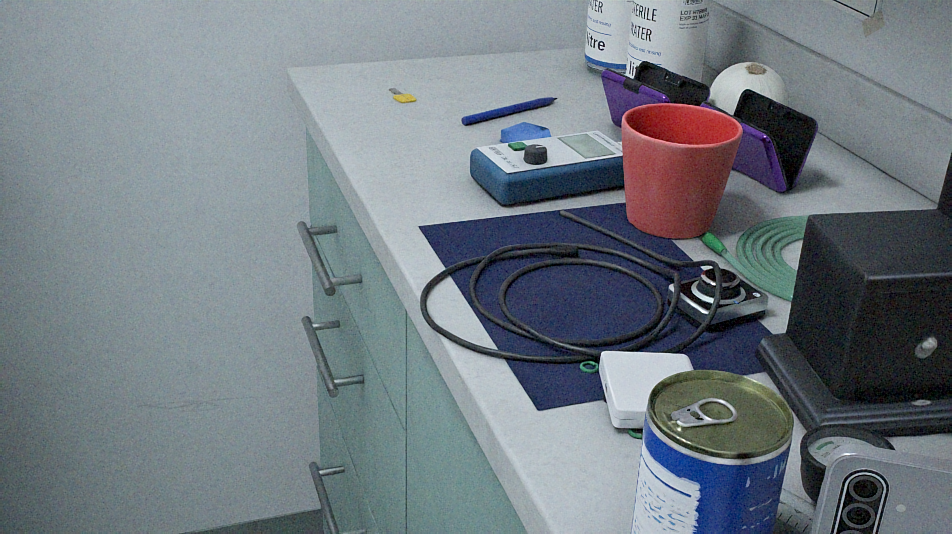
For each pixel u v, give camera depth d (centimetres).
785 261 95.0
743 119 114.5
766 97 111.0
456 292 88.4
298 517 181.7
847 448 44.2
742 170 111.7
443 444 93.7
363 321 121.1
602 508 65.5
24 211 144.5
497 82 136.1
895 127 111.0
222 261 156.7
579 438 71.6
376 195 104.8
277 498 178.8
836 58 121.2
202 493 173.7
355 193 106.5
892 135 111.6
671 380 57.8
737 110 114.3
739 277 88.1
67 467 163.9
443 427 93.0
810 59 123.1
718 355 81.0
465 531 90.3
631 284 90.3
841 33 119.8
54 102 139.4
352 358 130.4
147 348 159.2
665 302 87.8
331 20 145.9
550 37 157.0
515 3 153.0
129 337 157.5
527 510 67.6
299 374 169.4
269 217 155.9
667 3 122.0
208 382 165.0
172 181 149.0
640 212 98.0
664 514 55.3
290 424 173.1
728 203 105.6
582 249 95.7
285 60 146.4
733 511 53.7
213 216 153.2
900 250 71.3
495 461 72.8
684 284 86.9
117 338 157.0
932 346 71.4
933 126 105.8
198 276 156.6
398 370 107.1
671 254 95.4
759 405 56.3
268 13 142.8
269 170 152.7
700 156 92.8
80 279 151.2
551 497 66.3
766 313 86.9
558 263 92.7
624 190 107.6
